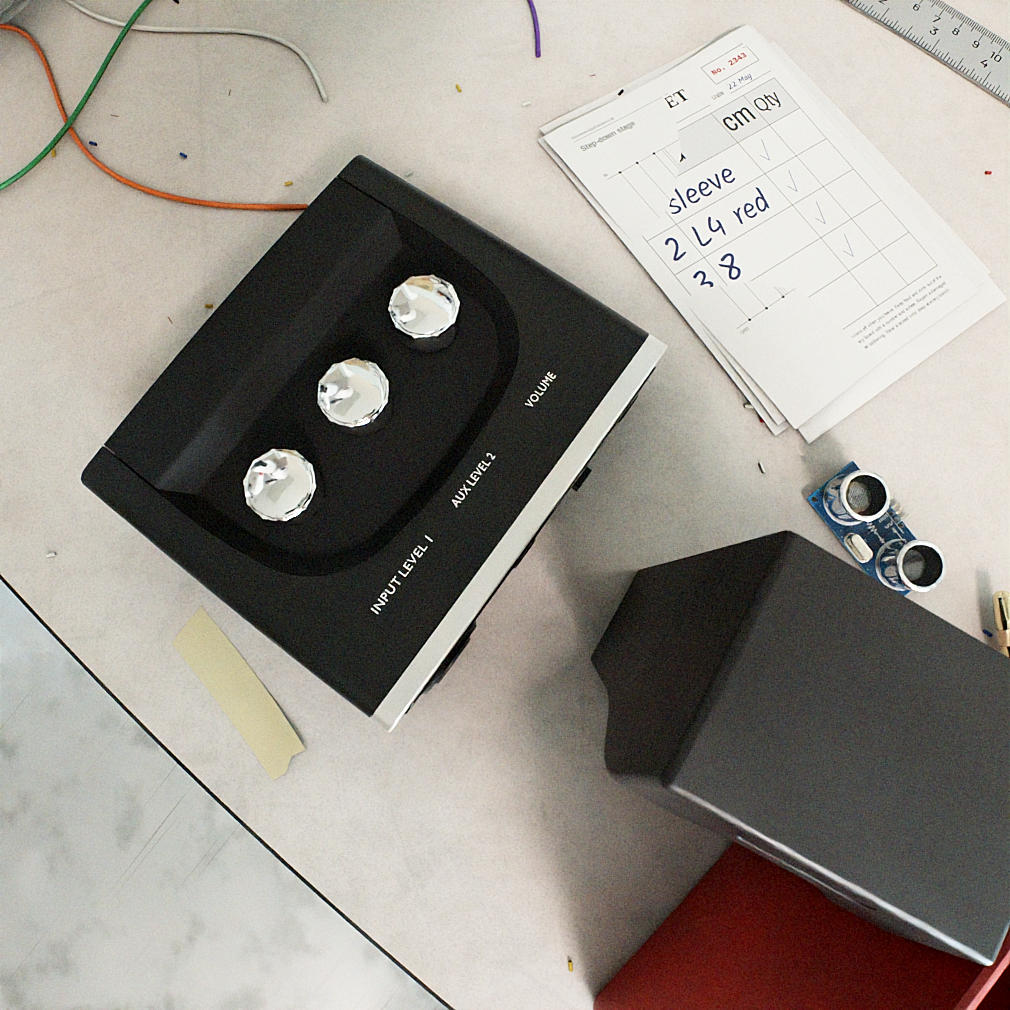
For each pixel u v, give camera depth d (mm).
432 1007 316
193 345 161
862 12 232
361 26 230
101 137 220
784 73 222
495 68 225
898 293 206
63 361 203
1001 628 180
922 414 200
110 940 321
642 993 151
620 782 103
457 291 170
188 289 208
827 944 118
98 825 333
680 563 144
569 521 193
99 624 187
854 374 200
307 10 231
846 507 179
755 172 215
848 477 180
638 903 172
